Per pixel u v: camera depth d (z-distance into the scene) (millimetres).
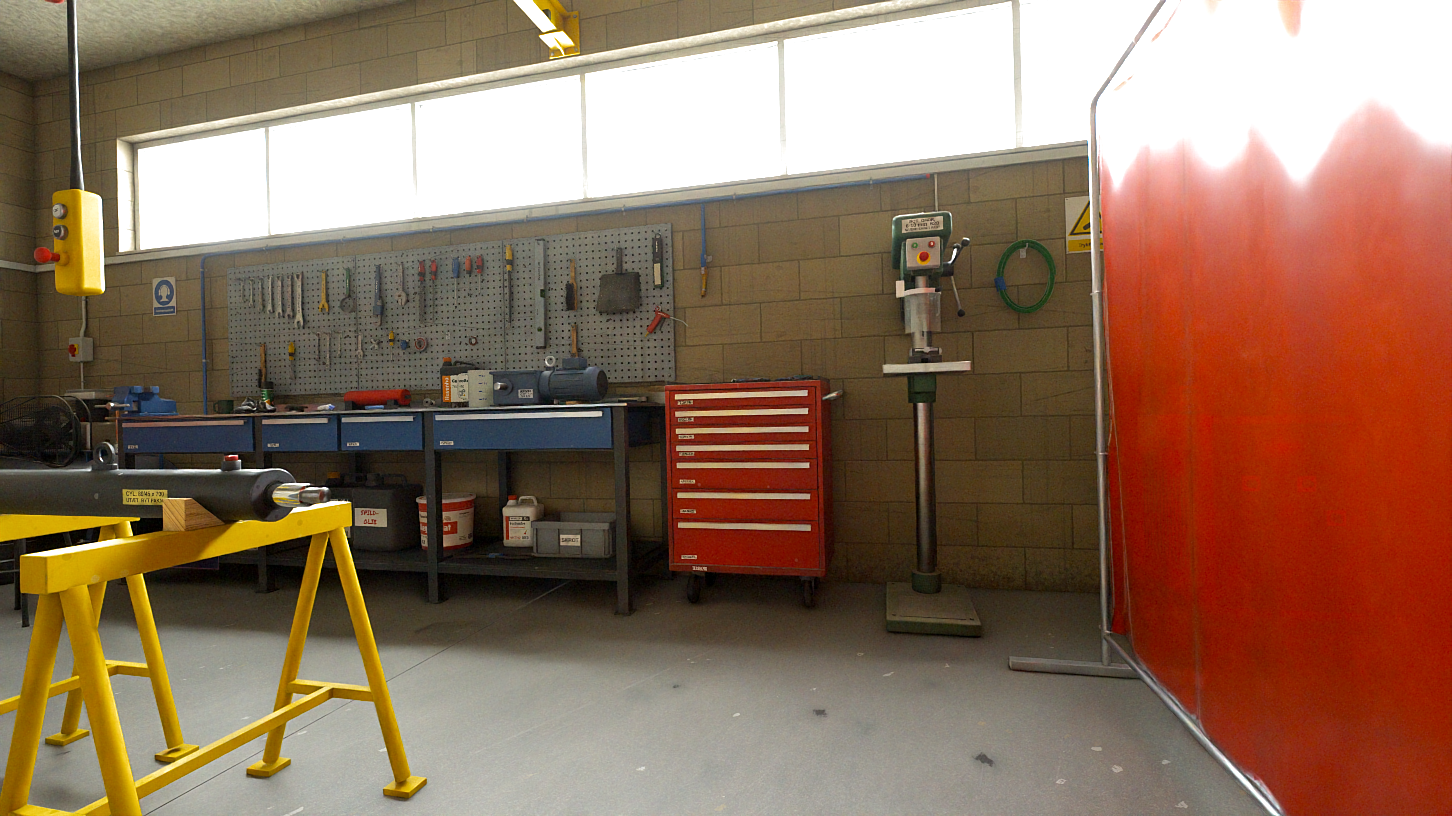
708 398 2788
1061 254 2934
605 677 2117
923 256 2420
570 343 3531
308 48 3996
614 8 3480
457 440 2962
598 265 3487
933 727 1737
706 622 2639
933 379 2573
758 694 1963
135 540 1136
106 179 4434
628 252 3443
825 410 2869
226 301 4171
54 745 1757
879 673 2095
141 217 4502
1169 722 1732
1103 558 2037
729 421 2787
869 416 3152
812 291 3219
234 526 1307
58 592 1057
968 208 3033
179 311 4273
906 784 1479
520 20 3623
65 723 1772
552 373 3091
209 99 4198
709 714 1842
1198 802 1387
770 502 2743
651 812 1399
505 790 1495
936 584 2766
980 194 3019
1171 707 1553
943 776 1507
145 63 4338
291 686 1578
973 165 3006
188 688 2112
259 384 4029
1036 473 2965
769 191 3224
